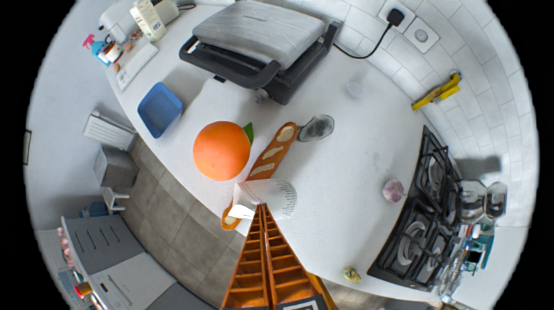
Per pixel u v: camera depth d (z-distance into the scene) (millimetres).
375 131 320
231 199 275
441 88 215
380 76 357
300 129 307
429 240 273
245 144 216
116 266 440
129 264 582
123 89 294
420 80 276
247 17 219
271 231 116
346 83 338
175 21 372
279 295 64
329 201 286
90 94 384
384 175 303
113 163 735
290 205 201
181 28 359
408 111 345
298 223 275
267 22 216
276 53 203
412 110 348
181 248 1013
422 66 236
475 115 160
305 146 301
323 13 297
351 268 254
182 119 295
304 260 262
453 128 274
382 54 308
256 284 73
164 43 342
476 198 168
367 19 238
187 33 352
